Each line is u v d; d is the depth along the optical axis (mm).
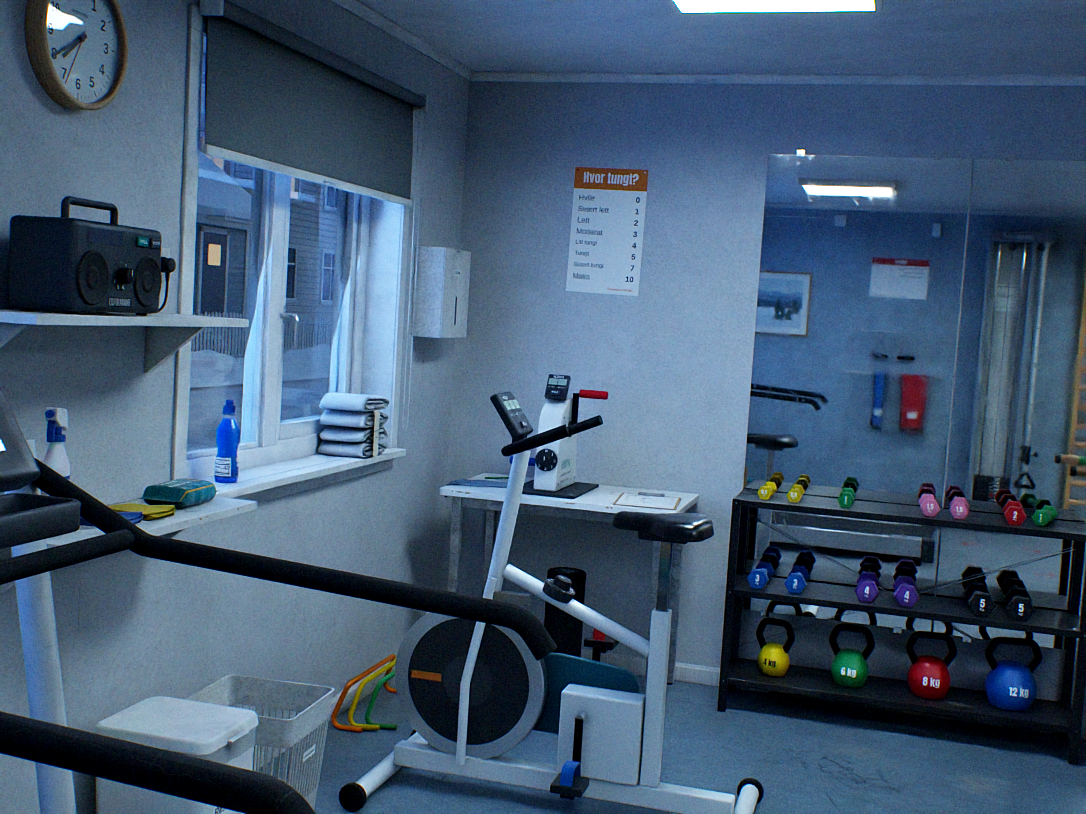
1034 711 4562
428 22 4350
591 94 5095
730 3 3671
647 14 4041
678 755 4241
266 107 3575
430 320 4801
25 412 2742
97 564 3035
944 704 4574
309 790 3568
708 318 5014
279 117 3651
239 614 3722
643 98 5038
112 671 3131
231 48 3380
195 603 3480
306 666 4187
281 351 4126
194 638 3490
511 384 5255
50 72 2673
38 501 2049
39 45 2646
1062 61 4375
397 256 4655
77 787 3035
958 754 4438
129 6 2984
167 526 2835
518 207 5205
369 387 4715
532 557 5271
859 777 4146
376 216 4669
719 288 4996
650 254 5064
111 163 2963
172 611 3371
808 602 4632
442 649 3787
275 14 3646
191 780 1186
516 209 5208
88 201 2662
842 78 4803
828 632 4952
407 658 3820
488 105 5217
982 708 4556
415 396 4932
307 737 3410
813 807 3862
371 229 4678
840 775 4152
